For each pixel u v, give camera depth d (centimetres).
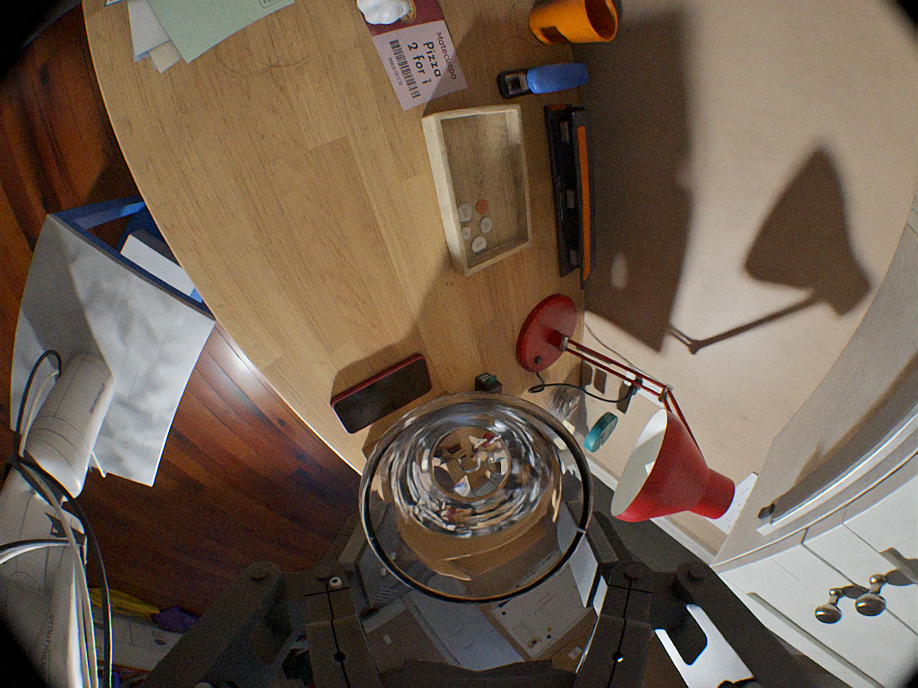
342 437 41.3
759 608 20.0
